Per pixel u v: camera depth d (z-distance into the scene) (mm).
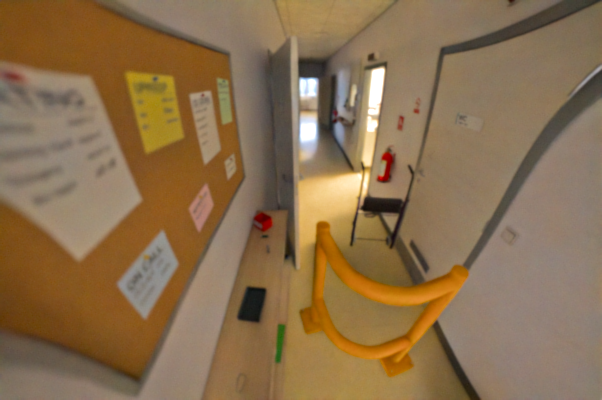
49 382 198
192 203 526
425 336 1440
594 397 689
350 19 2650
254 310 770
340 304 1770
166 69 382
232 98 831
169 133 416
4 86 163
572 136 681
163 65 371
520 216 852
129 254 302
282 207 2521
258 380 552
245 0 946
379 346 1099
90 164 231
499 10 924
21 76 166
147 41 316
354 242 2416
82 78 214
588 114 655
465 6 1105
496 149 974
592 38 666
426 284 771
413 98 1864
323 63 9058
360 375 1248
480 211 1107
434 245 1594
